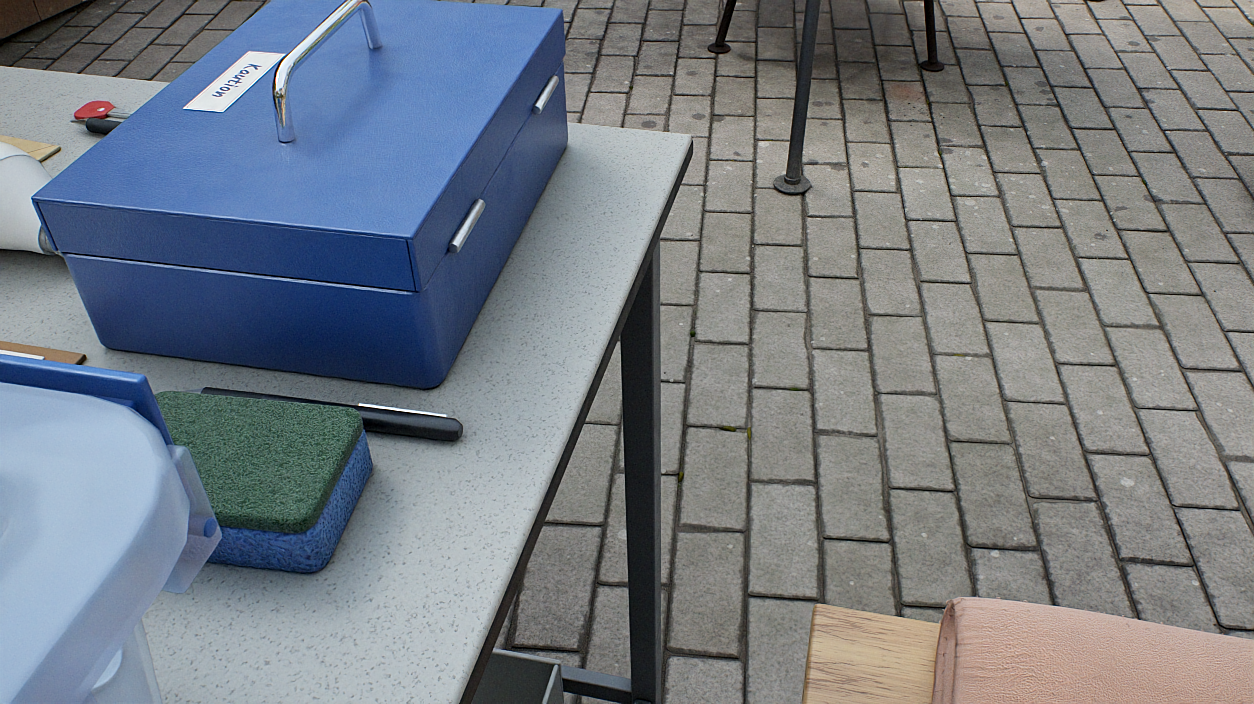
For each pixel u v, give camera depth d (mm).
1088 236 1922
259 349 504
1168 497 1438
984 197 2031
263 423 439
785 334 1718
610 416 1575
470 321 530
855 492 1449
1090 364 1651
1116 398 1587
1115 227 1951
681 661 1247
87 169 491
